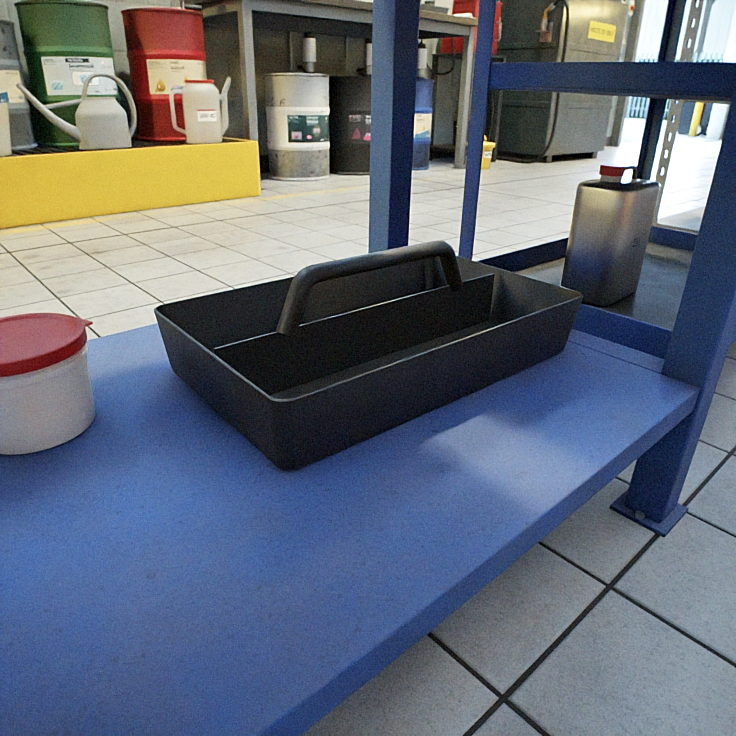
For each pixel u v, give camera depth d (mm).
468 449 494
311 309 718
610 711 481
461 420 537
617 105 6209
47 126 2416
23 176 2102
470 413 549
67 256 1771
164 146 2488
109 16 2735
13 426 457
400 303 640
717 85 667
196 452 482
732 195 531
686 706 483
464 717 476
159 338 699
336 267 553
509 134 4596
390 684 503
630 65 735
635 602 591
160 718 274
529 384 606
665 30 1275
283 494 434
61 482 440
